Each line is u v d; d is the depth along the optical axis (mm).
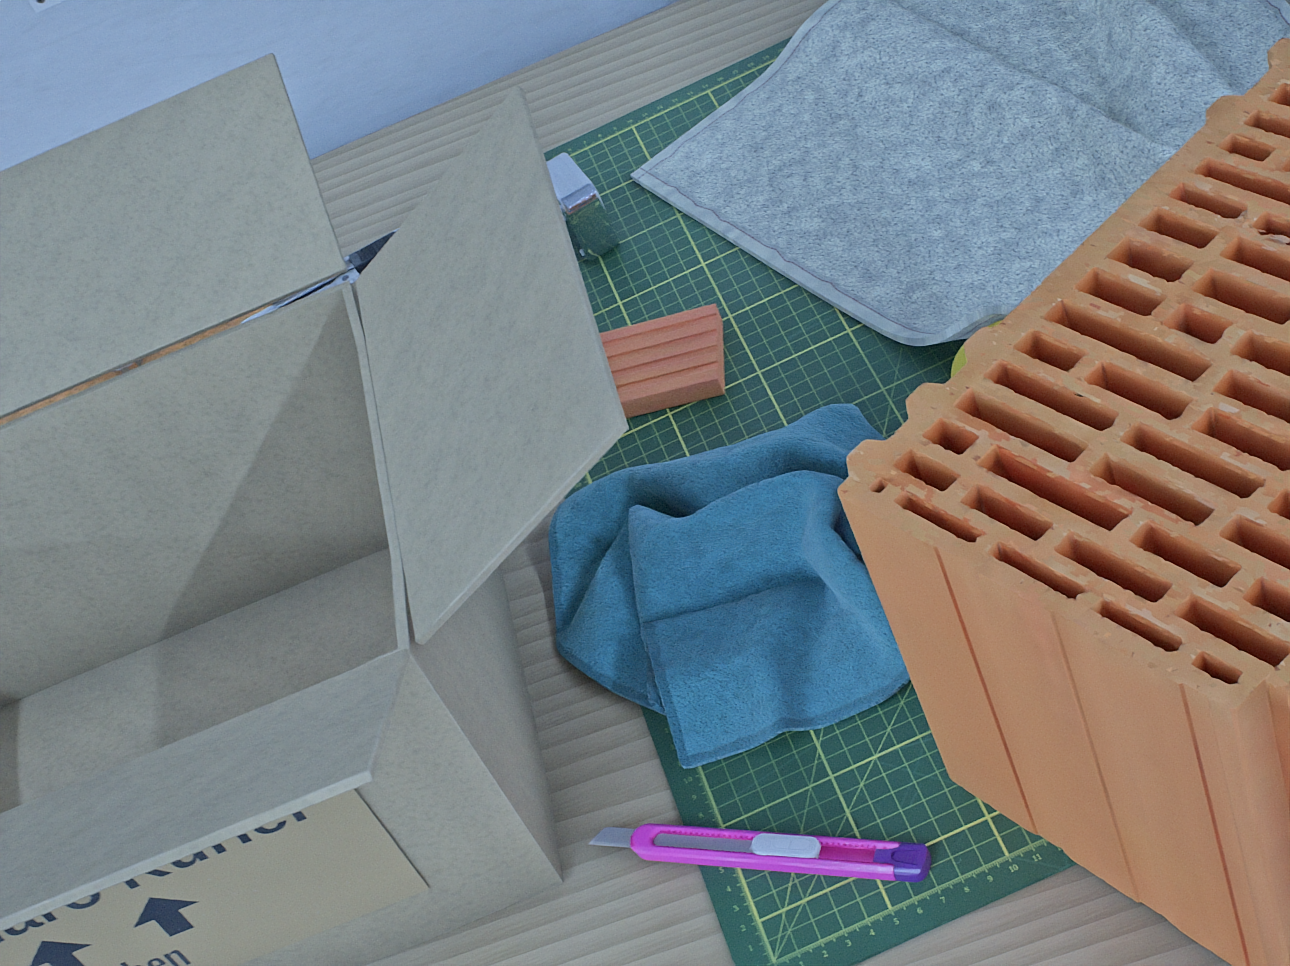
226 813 631
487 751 795
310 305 906
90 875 628
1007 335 715
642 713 890
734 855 812
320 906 815
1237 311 685
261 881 797
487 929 839
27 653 1011
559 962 816
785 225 1077
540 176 805
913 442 695
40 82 1255
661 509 950
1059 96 1035
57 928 790
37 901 625
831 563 861
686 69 1221
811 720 848
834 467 909
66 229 935
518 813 809
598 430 696
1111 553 636
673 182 1136
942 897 774
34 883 644
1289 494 629
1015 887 767
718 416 1000
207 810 642
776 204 1091
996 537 654
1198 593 612
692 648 879
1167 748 630
